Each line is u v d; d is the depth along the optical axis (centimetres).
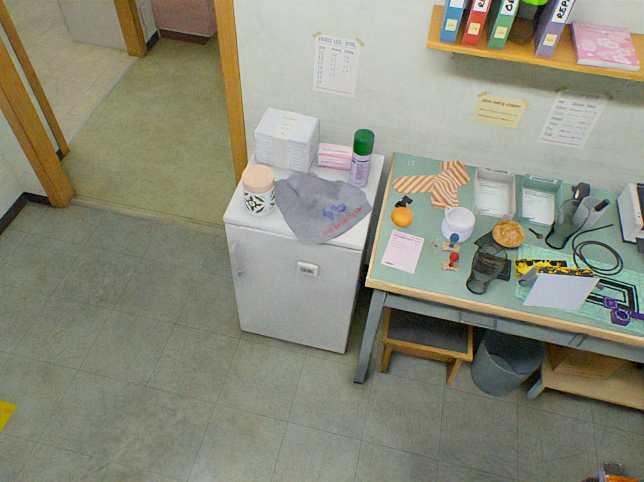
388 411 214.9
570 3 125.1
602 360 197.3
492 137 181.7
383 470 200.5
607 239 172.1
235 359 226.5
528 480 200.6
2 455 198.8
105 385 217.1
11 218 268.1
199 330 234.5
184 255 260.1
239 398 215.8
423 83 171.9
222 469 198.5
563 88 162.3
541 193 183.5
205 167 299.5
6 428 205.0
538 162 185.3
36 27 382.1
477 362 215.3
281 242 174.4
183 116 327.0
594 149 176.2
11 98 223.8
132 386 217.2
